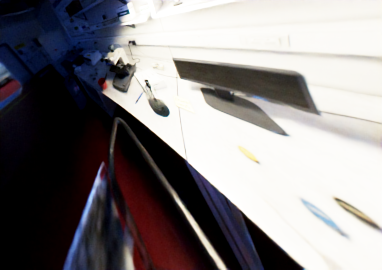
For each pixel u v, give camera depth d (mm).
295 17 611
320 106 639
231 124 617
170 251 849
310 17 599
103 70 1376
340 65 642
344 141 565
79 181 1172
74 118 1691
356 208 475
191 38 786
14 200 1382
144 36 1033
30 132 1943
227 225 656
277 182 511
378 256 446
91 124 1486
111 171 436
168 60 1062
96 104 1704
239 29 673
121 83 972
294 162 535
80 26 1648
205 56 861
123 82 972
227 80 595
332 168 526
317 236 459
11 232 1240
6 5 4122
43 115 2107
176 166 998
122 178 1054
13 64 4085
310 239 457
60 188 1217
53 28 3601
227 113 641
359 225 468
